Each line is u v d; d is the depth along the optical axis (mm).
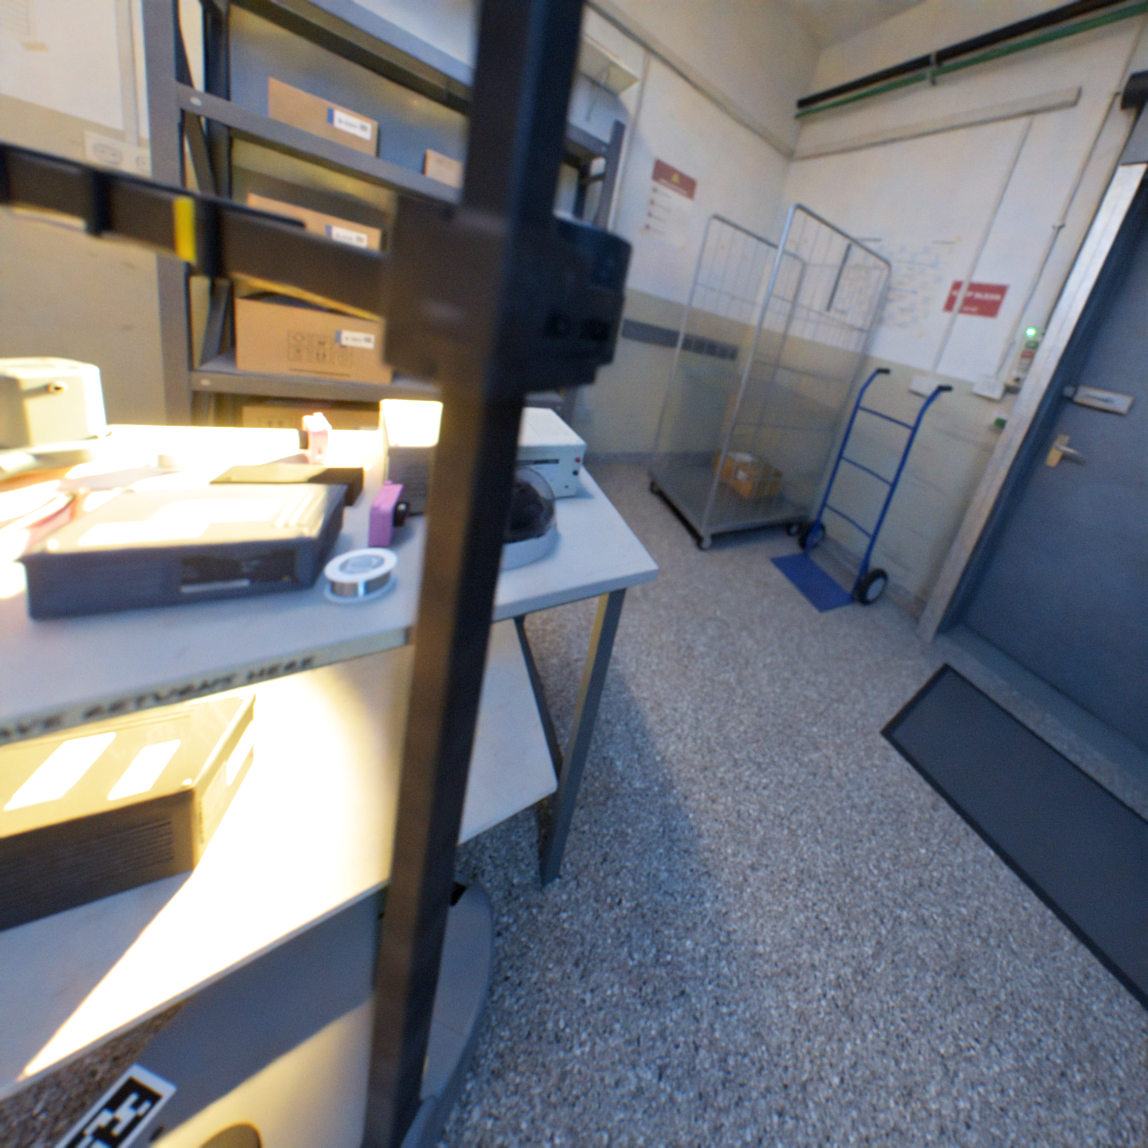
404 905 332
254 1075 444
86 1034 405
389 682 799
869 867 916
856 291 2331
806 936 780
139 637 329
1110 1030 771
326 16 1281
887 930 821
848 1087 631
